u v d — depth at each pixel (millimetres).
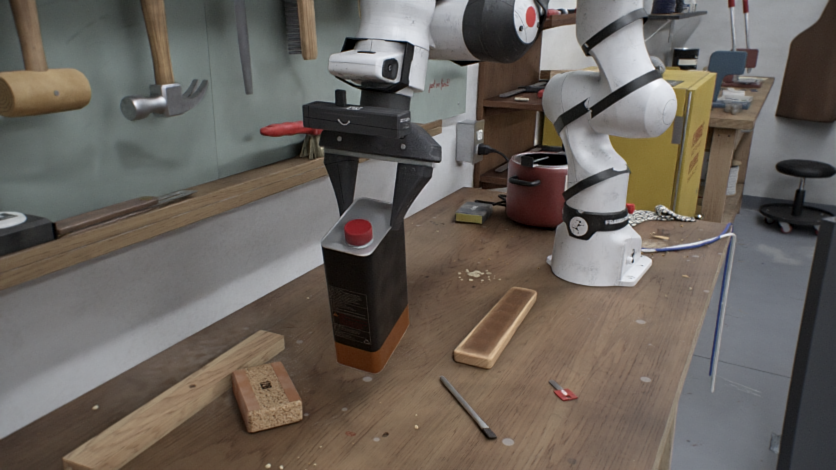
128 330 1017
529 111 2395
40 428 892
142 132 958
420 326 1165
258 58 1140
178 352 1072
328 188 1412
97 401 947
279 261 1304
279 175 1091
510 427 900
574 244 1349
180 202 920
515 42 820
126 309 1008
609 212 1319
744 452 2340
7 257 728
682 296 1308
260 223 1238
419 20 813
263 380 940
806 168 4360
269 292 1292
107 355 992
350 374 1016
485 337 1092
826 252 1911
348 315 856
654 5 3828
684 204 2568
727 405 2597
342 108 782
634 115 1216
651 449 868
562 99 1313
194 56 1020
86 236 803
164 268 1057
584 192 1315
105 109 903
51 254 769
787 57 4657
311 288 1307
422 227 1663
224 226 1158
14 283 739
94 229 812
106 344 987
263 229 1248
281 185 1099
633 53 1219
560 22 1936
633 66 1217
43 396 917
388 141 821
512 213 1681
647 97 1202
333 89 1339
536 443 871
